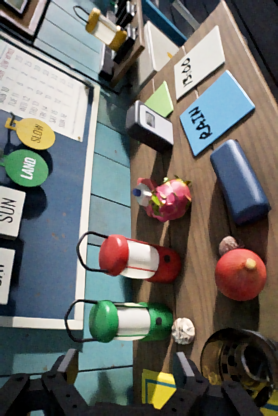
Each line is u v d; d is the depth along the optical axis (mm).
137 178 648
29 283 410
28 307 396
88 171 571
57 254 461
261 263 280
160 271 420
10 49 543
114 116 741
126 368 489
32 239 439
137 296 536
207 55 502
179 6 1276
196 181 462
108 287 528
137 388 464
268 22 1338
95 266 525
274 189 324
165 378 407
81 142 594
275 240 309
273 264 305
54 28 712
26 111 516
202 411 122
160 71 678
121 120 757
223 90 440
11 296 384
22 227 434
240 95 401
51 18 720
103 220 579
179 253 460
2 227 376
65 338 432
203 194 440
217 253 387
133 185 657
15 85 518
